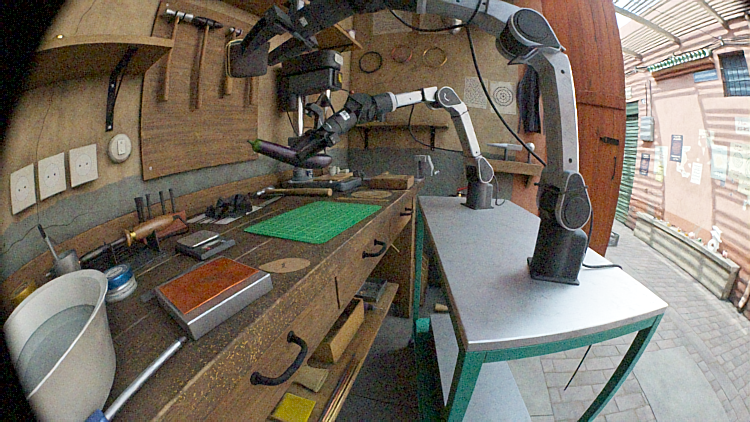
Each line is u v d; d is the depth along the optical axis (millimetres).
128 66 236
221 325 203
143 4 187
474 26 1258
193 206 595
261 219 562
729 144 1054
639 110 3035
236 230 480
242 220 551
